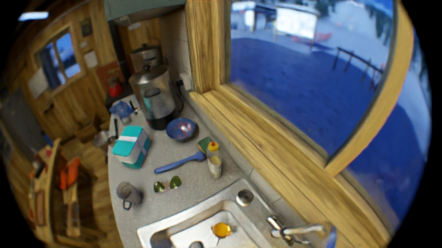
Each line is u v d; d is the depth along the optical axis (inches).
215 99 23.48
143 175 19.88
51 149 26.48
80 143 65.90
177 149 24.43
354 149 6.66
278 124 15.80
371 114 4.84
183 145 25.15
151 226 13.12
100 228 28.24
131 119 31.63
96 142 58.62
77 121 66.72
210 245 15.39
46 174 16.95
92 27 45.01
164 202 16.50
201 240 16.16
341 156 8.01
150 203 16.12
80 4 29.14
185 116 31.75
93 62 57.65
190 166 21.62
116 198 15.70
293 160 13.40
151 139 26.37
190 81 27.05
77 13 31.79
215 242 15.85
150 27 57.09
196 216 15.66
